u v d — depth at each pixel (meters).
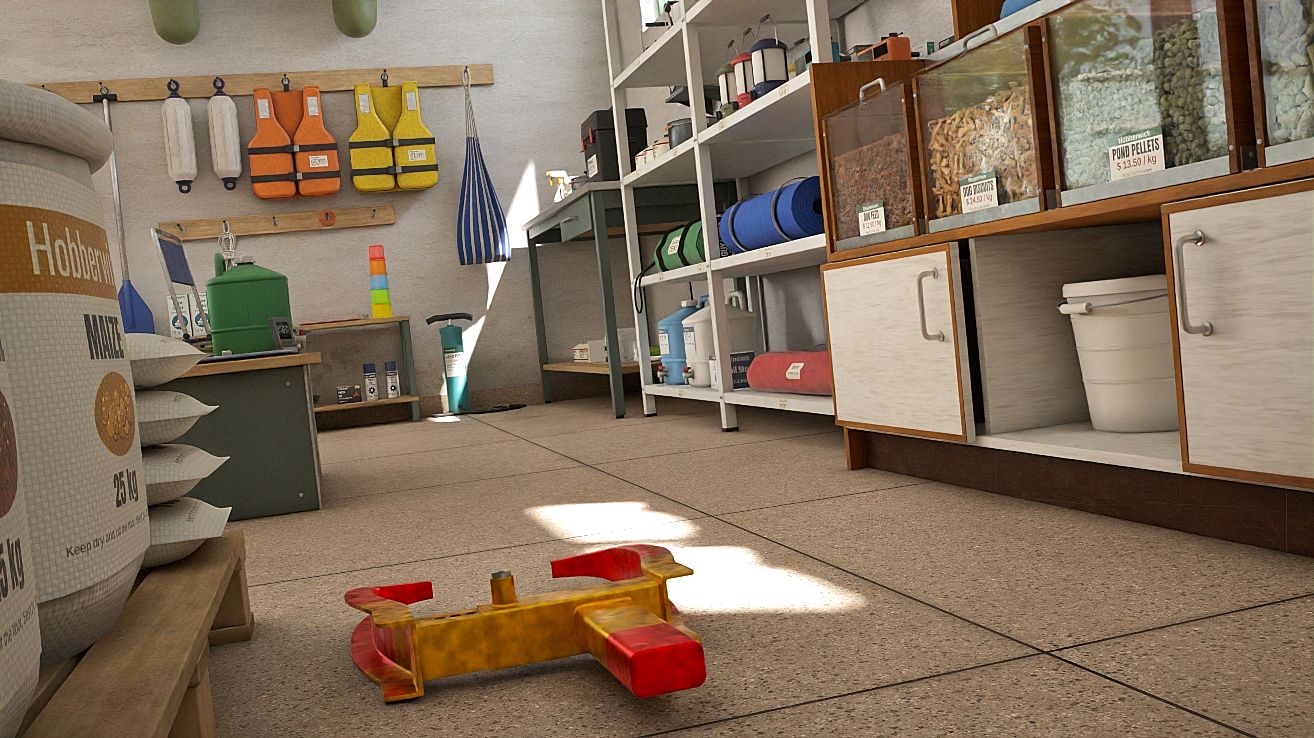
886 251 2.204
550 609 1.218
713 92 4.568
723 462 2.812
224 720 1.168
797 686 1.097
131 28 5.341
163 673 0.867
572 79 5.935
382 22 5.663
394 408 5.695
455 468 3.286
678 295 5.536
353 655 1.351
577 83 5.943
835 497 2.141
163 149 5.389
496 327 5.844
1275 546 1.409
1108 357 1.802
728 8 3.338
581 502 2.401
